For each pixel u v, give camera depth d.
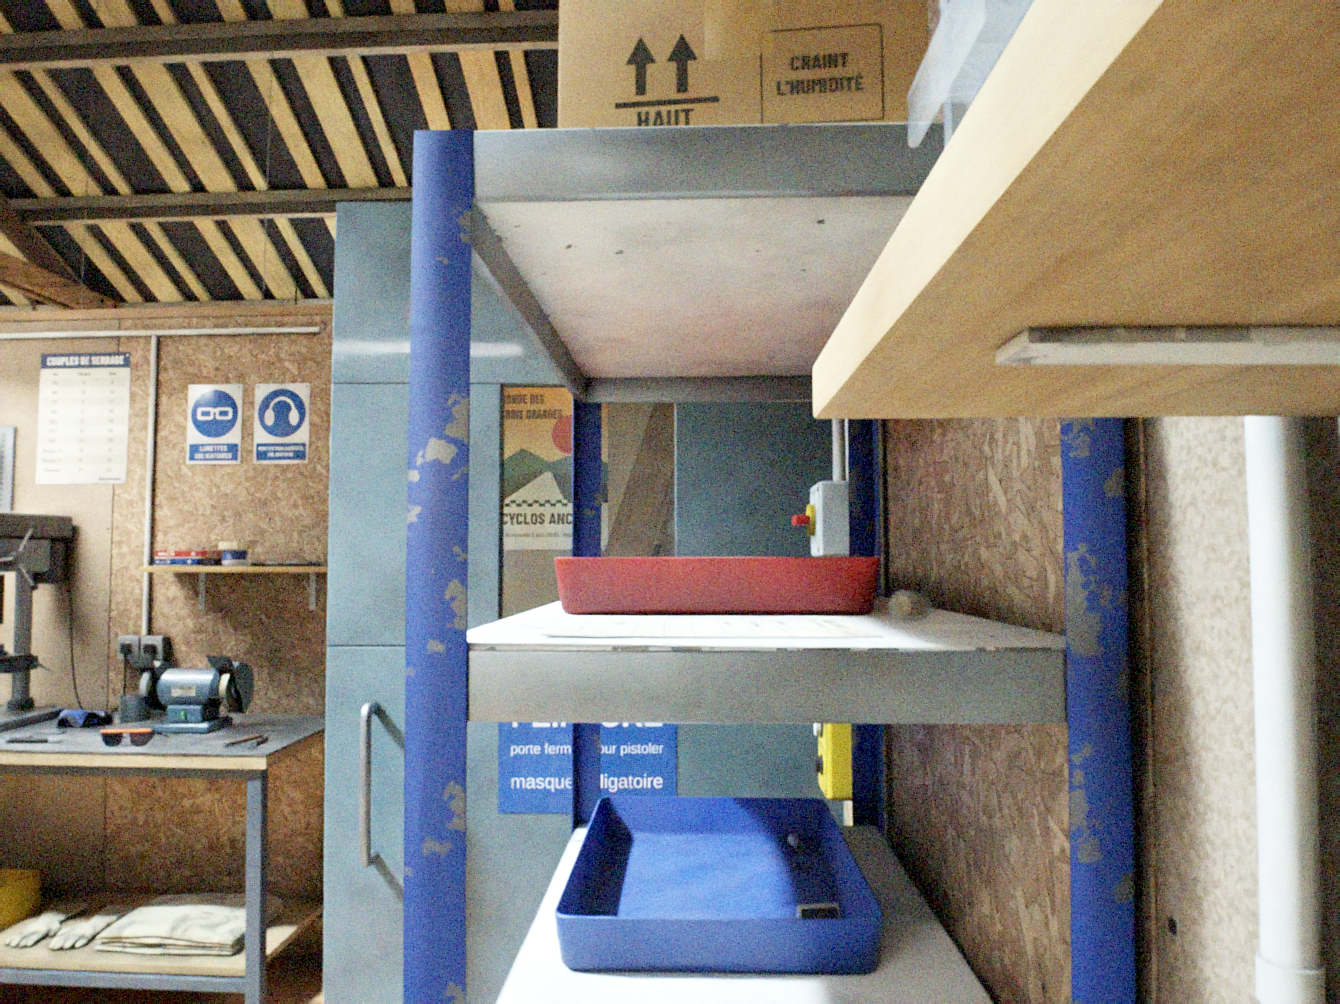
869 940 0.733
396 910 1.486
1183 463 0.447
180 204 5.983
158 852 3.232
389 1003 1.477
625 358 1.083
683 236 0.671
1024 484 0.669
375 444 1.530
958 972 0.742
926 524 0.958
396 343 1.541
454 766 0.493
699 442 1.538
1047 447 0.624
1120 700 0.481
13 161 5.735
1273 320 0.188
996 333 0.200
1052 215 0.131
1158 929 0.470
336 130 5.516
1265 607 0.341
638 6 0.583
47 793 3.261
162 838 3.235
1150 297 0.172
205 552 3.145
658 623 0.659
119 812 3.246
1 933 2.832
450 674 0.496
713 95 0.573
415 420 0.505
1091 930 0.475
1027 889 0.661
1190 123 0.102
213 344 3.334
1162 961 0.465
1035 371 0.242
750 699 0.491
